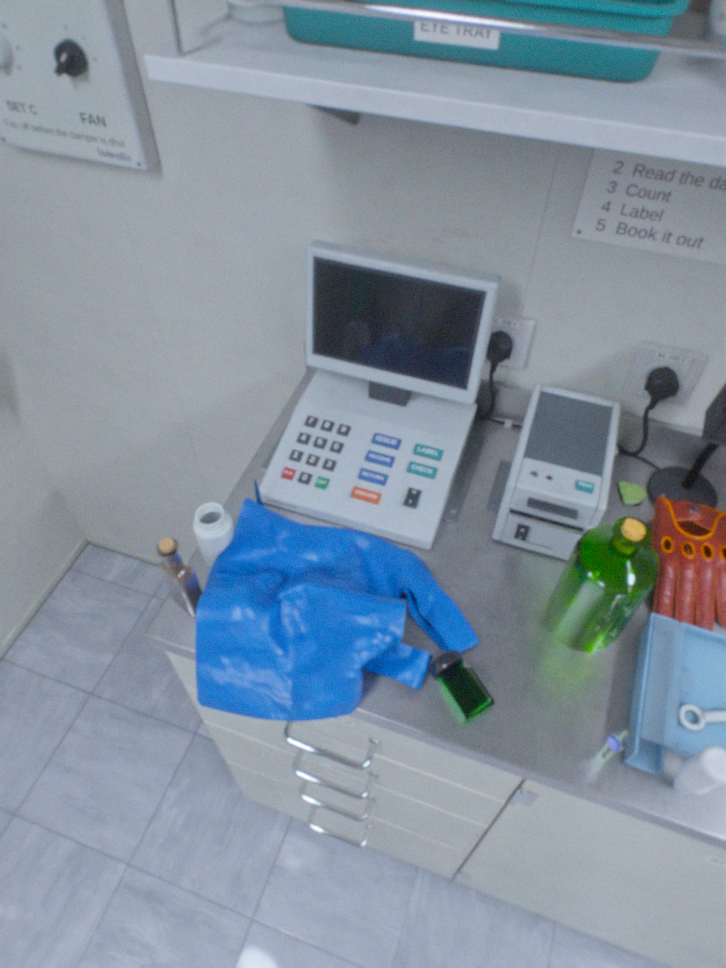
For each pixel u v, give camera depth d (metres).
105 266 1.078
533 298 0.857
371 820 1.152
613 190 0.720
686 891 0.839
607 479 0.769
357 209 0.847
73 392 1.391
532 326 0.875
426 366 0.862
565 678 0.740
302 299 0.990
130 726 1.611
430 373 0.867
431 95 0.460
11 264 1.153
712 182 0.681
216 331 1.104
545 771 0.676
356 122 0.752
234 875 1.410
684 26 0.561
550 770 0.676
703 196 0.694
